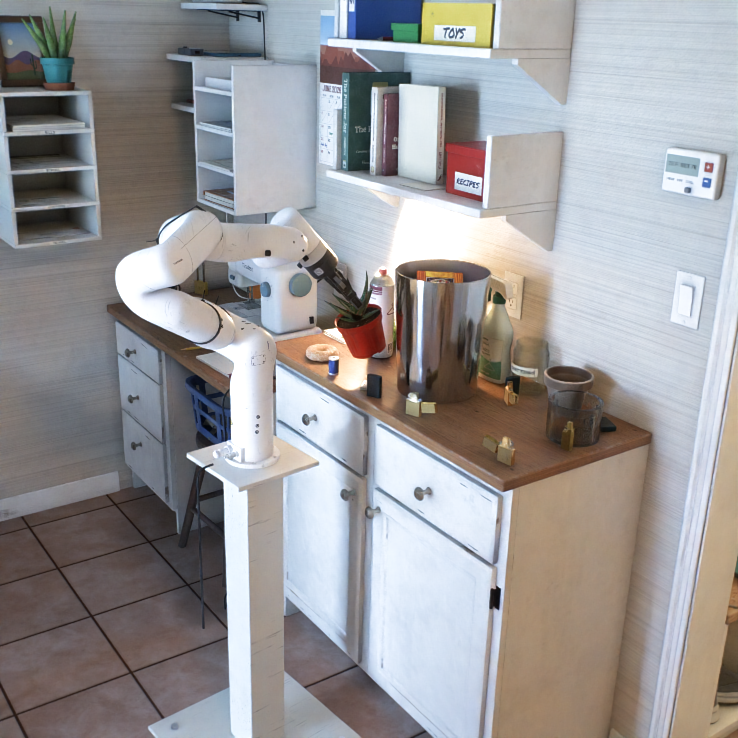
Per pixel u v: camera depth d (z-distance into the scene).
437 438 2.092
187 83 3.399
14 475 3.471
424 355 2.236
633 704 2.358
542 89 2.146
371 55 2.579
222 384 2.769
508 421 2.190
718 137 1.883
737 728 2.558
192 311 1.951
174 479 3.352
